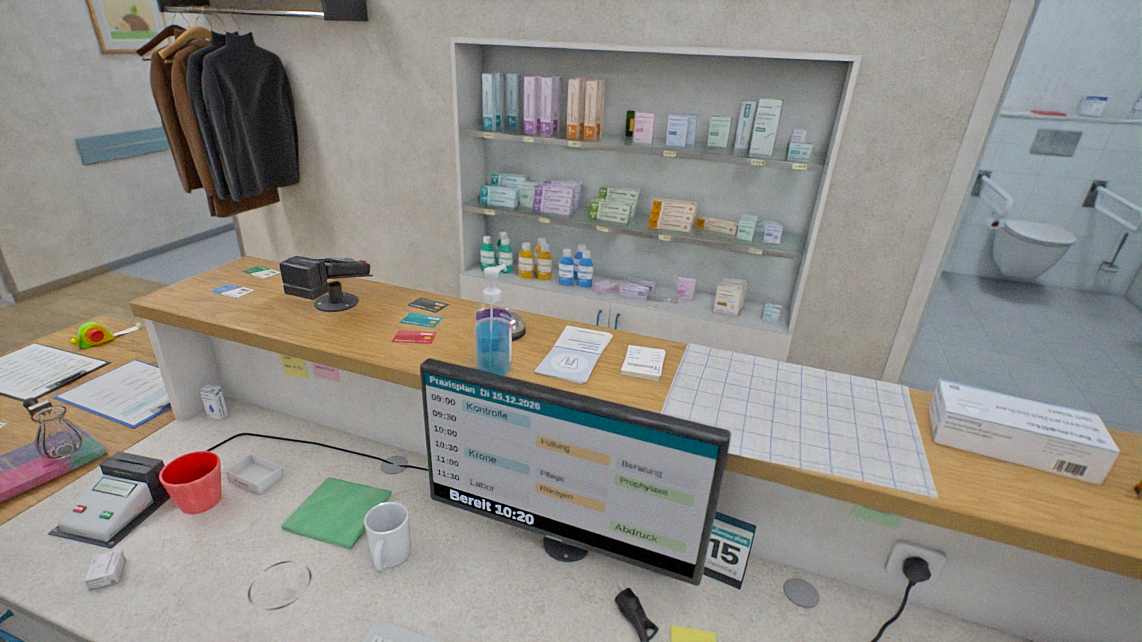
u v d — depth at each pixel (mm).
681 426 902
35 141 3680
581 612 1069
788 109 2239
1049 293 4392
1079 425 938
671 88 2357
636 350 1215
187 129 2731
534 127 2453
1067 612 1009
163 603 1063
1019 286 4498
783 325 2398
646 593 1108
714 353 1236
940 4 1966
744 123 2248
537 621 1050
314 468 1385
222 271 1548
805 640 1035
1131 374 3370
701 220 2436
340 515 1240
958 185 2147
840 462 937
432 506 1288
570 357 1193
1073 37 4027
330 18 2506
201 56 2619
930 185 2188
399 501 1299
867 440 990
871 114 2162
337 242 3350
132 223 4318
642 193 2578
